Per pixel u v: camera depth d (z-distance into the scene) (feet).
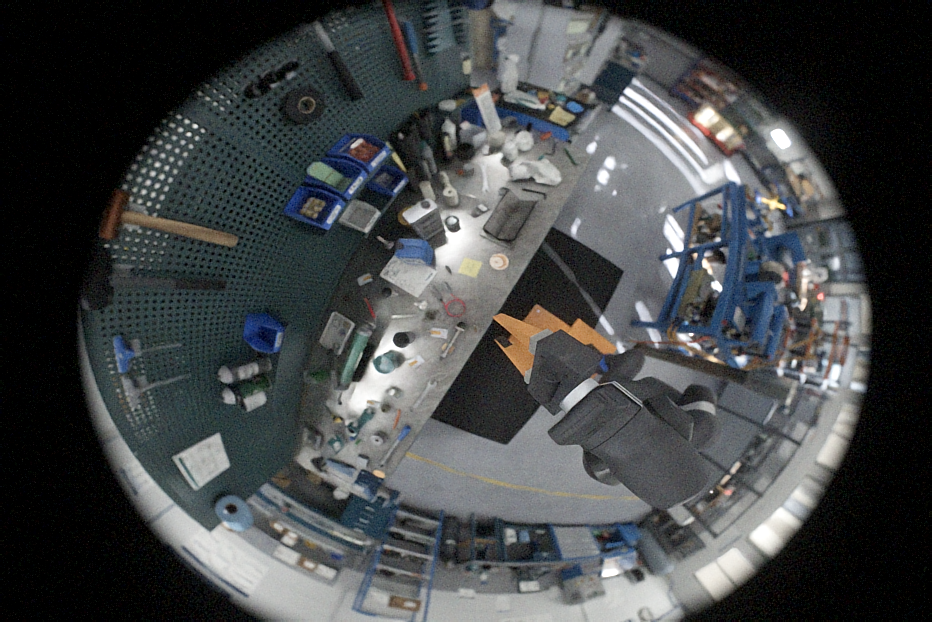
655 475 0.343
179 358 0.643
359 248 2.494
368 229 1.938
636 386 1.807
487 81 3.955
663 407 0.548
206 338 0.903
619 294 5.431
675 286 4.180
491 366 5.757
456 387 5.825
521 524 7.083
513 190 2.364
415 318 2.631
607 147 4.562
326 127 0.793
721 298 2.587
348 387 2.512
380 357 2.503
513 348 1.121
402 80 0.794
